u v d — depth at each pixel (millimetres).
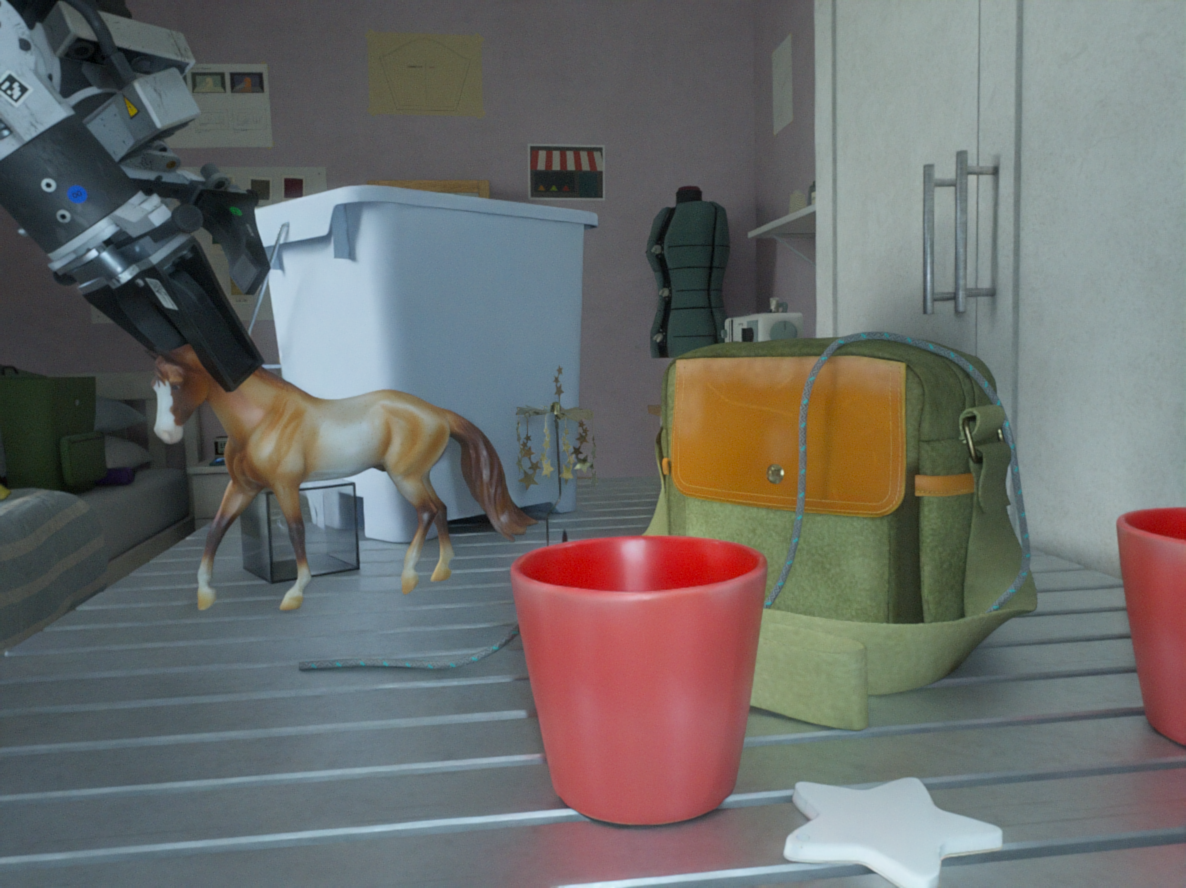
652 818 366
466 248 954
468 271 958
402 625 652
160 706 511
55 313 3495
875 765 417
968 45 1063
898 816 359
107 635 647
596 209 3724
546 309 1039
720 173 3777
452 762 433
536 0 3625
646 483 1309
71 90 648
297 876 340
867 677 454
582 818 384
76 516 2344
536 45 3640
